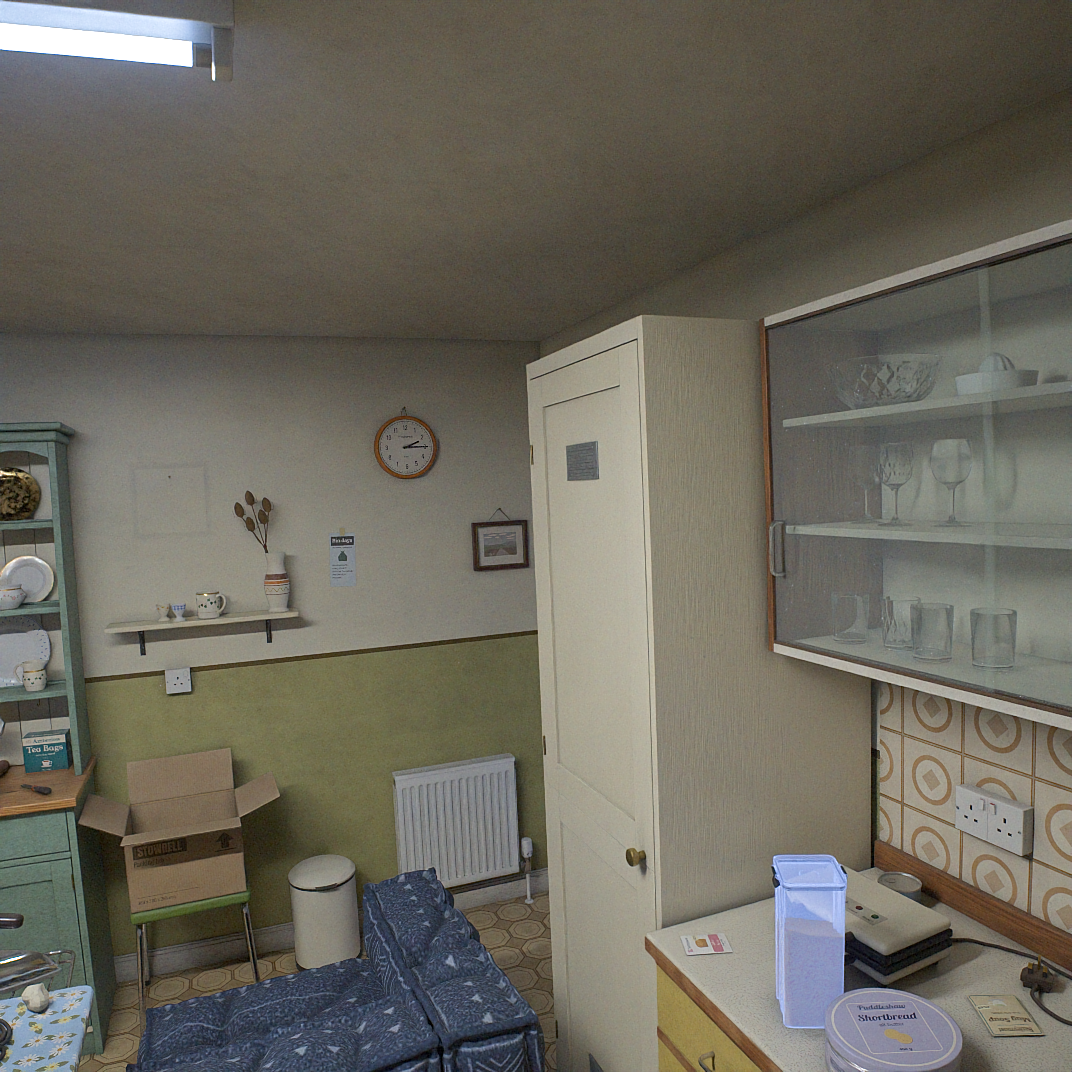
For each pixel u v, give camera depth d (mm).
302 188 1582
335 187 1587
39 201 1549
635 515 1558
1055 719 1038
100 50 889
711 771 1585
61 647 2764
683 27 1064
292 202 1656
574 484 1834
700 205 1788
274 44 1058
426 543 3261
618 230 1949
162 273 2112
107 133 1283
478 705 3368
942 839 1579
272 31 1026
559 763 2012
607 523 1691
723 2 1006
